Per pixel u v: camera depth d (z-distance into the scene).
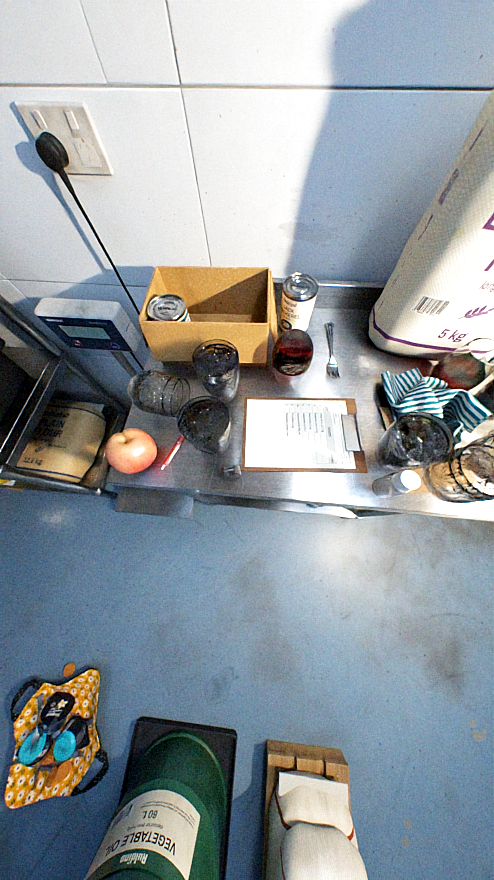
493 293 0.349
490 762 0.852
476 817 0.803
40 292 0.655
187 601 1.059
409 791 0.828
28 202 0.461
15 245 0.541
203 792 0.729
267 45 0.288
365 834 0.791
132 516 1.207
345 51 0.287
